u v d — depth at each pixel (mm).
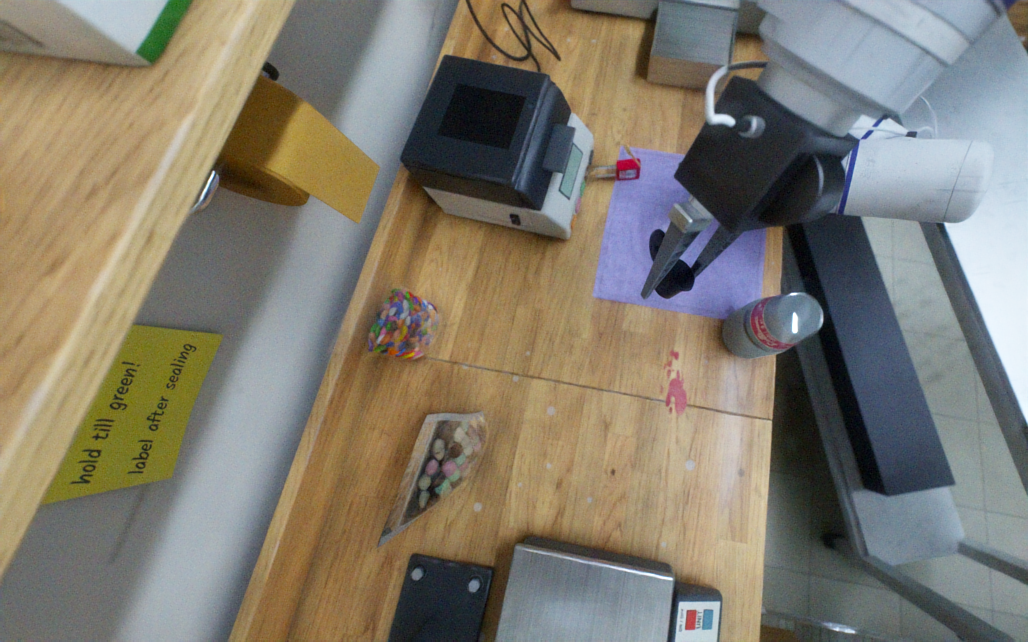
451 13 733
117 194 176
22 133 184
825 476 1390
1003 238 722
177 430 373
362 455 586
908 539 1144
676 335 637
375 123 580
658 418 603
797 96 208
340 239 550
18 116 186
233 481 449
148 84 192
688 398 611
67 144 182
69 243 169
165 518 382
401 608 525
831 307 1226
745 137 227
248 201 410
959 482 1387
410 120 664
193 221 362
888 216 504
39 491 158
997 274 703
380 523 562
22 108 188
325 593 539
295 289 489
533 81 561
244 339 432
